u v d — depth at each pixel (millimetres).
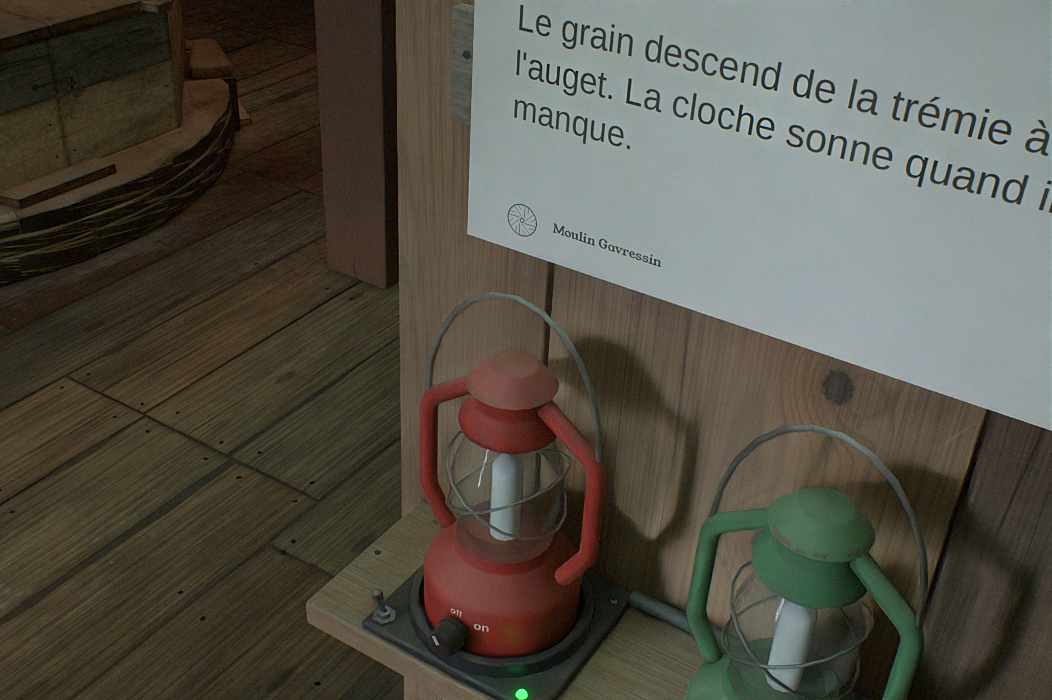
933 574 716
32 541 2231
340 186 3037
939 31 550
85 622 2062
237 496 2372
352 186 3013
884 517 716
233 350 2831
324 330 2929
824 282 638
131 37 3233
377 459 2496
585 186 698
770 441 738
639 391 779
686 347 742
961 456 669
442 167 785
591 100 670
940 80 559
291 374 2755
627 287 713
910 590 729
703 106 633
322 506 2356
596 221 704
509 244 749
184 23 5014
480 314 826
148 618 2076
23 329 2873
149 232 3342
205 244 3294
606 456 821
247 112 4167
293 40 4883
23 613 2075
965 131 563
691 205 663
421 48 751
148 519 2303
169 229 3363
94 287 3060
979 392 617
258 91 4353
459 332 845
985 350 605
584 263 723
